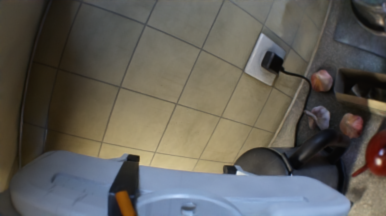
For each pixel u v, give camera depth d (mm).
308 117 407
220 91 382
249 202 102
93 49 269
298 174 246
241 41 356
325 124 367
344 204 73
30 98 253
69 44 251
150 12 278
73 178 101
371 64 307
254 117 447
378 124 278
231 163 480
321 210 70
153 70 317
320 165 287
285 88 453
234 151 466
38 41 229
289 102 480
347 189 303
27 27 175
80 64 269
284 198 103
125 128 338
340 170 320
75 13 237
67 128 297
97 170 114
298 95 475
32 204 66
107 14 256
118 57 288
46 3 209
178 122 374
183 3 290
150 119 350
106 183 101
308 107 443
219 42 341
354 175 257
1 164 178
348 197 295
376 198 237
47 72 252
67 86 273
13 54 160
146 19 281
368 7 246
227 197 103
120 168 113
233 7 323
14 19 129
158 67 319
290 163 241
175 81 339
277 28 376
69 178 100
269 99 444
